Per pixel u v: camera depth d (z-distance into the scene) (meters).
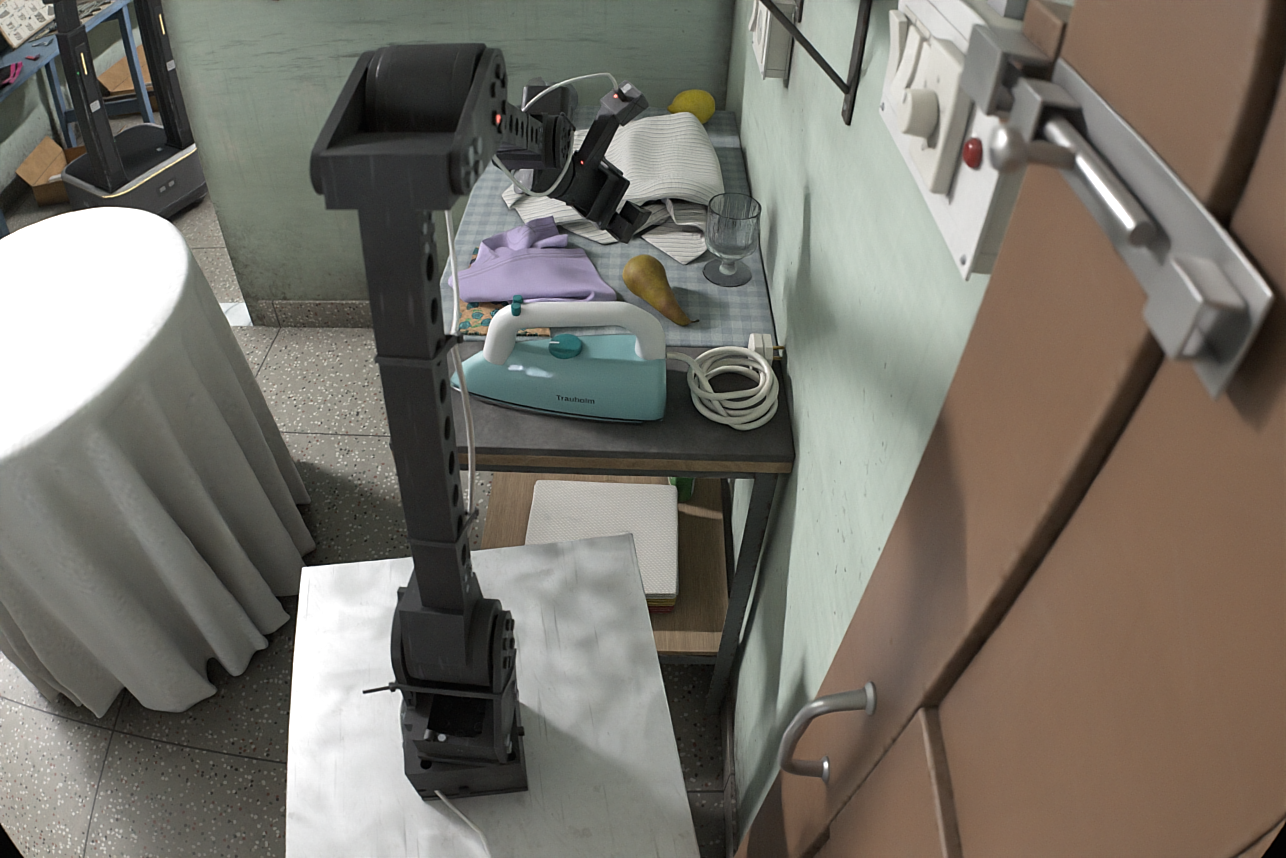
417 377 0.455
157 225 1.381
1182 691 0.195
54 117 3.215
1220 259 0.176
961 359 0.365
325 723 0.695
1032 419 0.292
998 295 0.324
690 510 1.591
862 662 0.503
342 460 1.994
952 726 0.369
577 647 0.769
